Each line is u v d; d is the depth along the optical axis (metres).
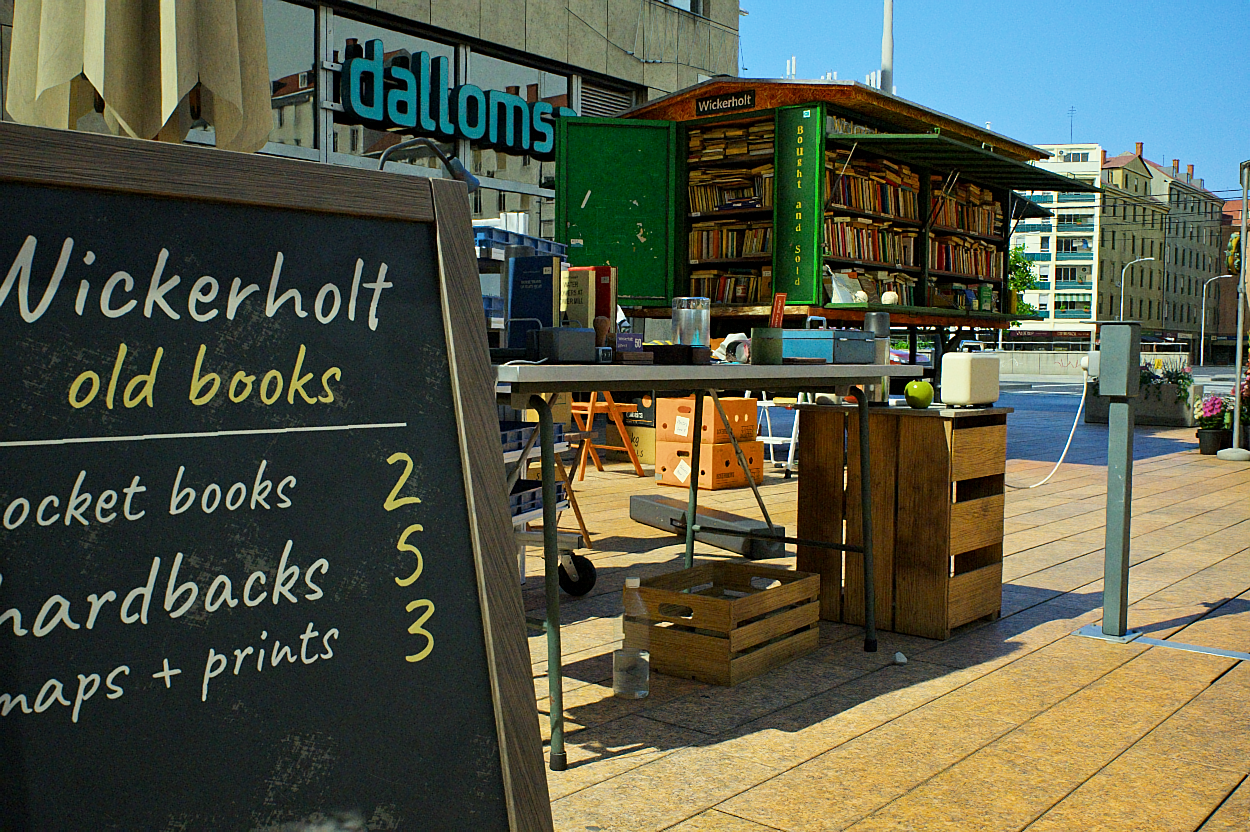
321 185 1.057
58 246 0.899
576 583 3.733
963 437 3.225
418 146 15.515
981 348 3.436
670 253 8.498
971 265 9.729
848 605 3.383
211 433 0.955
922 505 3.227
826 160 7.935
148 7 1.735
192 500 0.934
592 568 3.721
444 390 1.118
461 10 12.586
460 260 1.149
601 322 2.249
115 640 0.875
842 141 7.873
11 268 0.873
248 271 1.003
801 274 7.864
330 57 11.594
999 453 3.416
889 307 7.861
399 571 1.050
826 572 3.426
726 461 6.810
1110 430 3.252
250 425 0.979
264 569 0.964
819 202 7.775
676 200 8.546
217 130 1.821
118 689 0.870
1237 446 9.116
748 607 2.788
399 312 1.099
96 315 0.909
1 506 0.839
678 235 8.544
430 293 1.127
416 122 12.289
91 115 9.629
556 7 13.678
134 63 1.726
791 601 2.960
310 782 0.958
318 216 1.059
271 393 0.997
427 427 1.098
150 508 0.910
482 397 1.137
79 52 1.693
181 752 0.893
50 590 0.851
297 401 1.012
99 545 0.880
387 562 1.043
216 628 0.928
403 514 1.063
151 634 0.894
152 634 0.894
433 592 1.070
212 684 0.918
